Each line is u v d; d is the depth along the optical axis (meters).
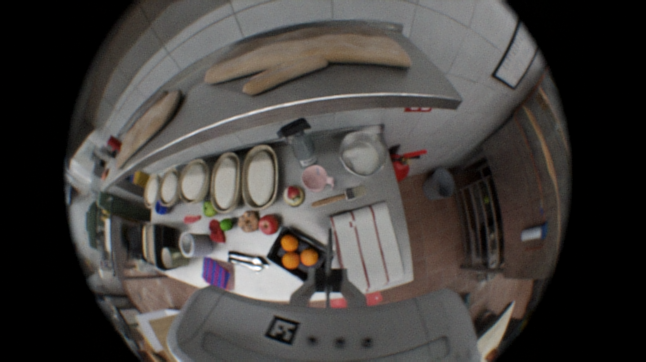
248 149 0.650
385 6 0.181
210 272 0.489
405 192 1.413
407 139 0.755
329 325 0.063
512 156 0.483
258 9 0.177
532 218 0.265
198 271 0.505
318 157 0.639
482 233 0.889
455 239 1.172
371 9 0.195
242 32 0.220
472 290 0.888
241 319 0.061
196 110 0.189
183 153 0.584
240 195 0.570
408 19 0.200
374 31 0.192
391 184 0.574
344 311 0.073
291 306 0.078
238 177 0.560
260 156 0.589
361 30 0.189
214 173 0.584
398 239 0.502
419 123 0.618
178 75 0.242
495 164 0.673
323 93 0.166
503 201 0.593
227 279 0.481
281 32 0.237
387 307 0.071
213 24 0.173
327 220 0.552
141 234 0.488
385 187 0.573
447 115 0.551
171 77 0.241
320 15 0.214
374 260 0.482
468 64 0.268
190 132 0.173
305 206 0.577
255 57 0.175
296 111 0.178
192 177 0.575
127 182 0.829
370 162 0.577
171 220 0.600
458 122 0.598
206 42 0.207
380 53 0.162
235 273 0.503
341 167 0.616
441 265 1.108
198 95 0.205
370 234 0.516
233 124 0.178
